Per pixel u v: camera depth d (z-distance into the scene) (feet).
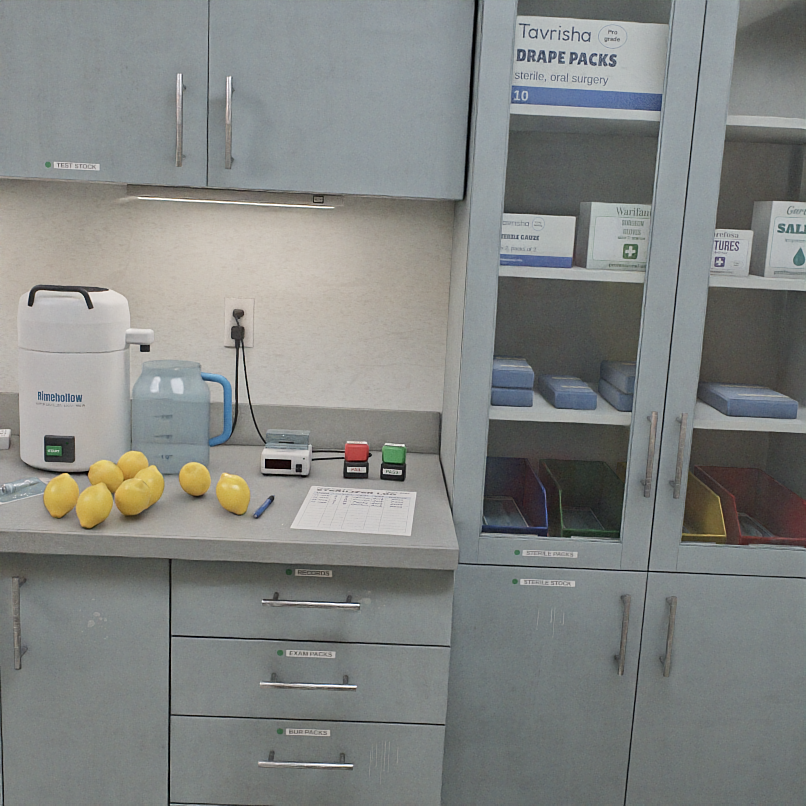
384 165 6.377
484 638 6.661
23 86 6.245
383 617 5.834
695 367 6.333
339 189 6.401
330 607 5.664
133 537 5.614
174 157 6.344
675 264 6.205
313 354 7.725
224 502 6.027
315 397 7.790
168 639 5.837
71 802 6.026
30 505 6.064
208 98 6.282
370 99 6.298
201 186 6.386
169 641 5.857
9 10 6.158
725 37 5.951
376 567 5.774
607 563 6.576
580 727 6.799
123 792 6.020
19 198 7.459
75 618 5.801
